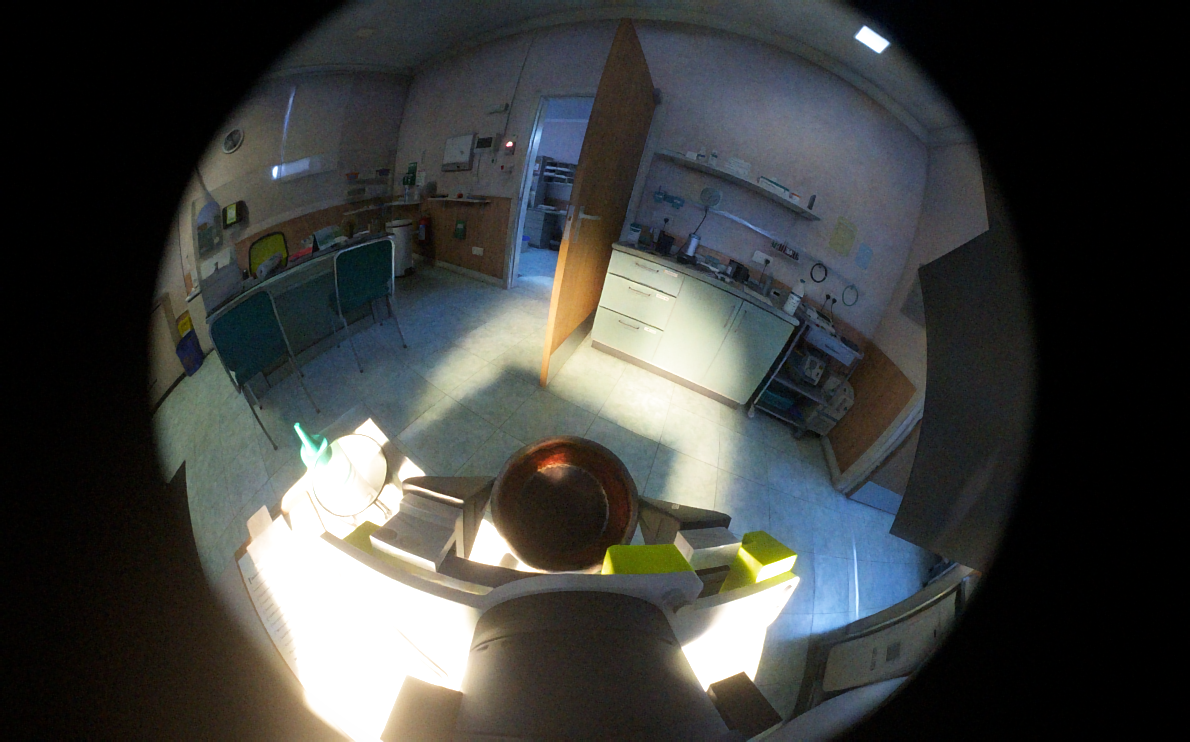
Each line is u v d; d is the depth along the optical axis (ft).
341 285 3.061
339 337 4.501
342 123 3.617
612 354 6.727
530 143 5.821
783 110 2.926
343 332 4.582
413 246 9.643
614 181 4.137
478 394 4.653
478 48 3.690
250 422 1.869
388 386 4.123
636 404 5.457
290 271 2.323
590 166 2.944
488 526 0.873
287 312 2.836
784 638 1.637
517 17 2.414
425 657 0.343
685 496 3.836
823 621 1.659
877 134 1.715
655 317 5.563
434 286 7.981
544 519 0.483
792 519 3.565
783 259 5.045
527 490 0.507
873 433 3.645
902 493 3.042
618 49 1.618
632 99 2.889
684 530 0.277
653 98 3.733
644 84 2.916
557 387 5.340
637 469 4.134
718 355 5.385
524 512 0.480
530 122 5.336
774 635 1.734
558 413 4.776
